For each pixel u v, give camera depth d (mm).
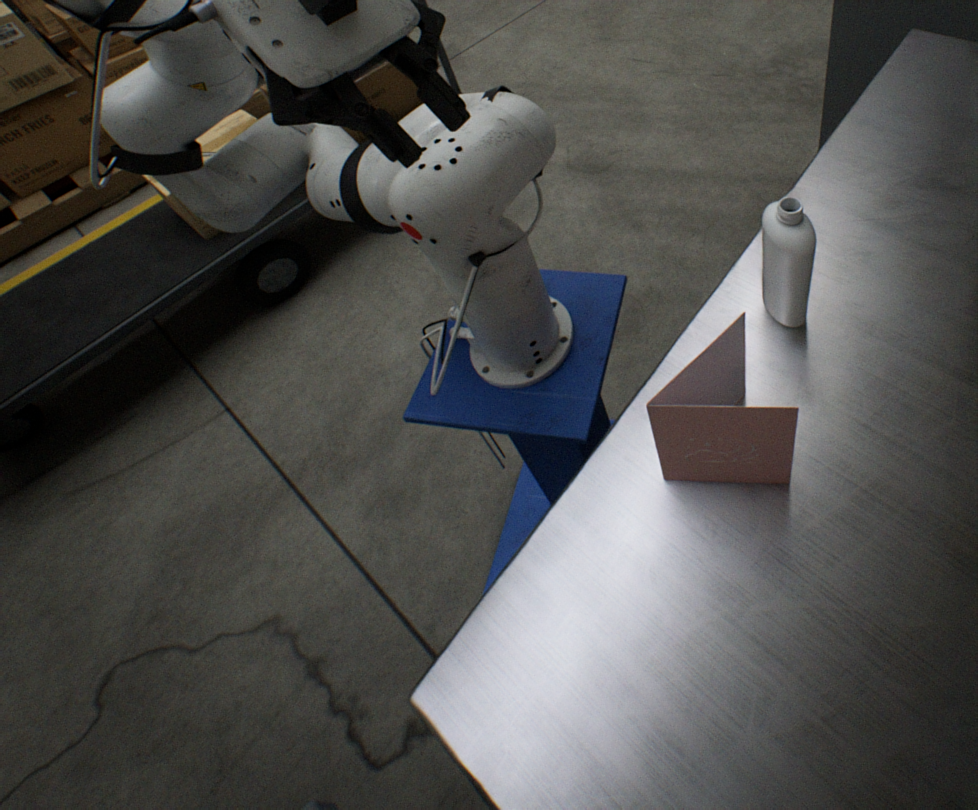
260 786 1019
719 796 379
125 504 1393
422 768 1017
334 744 1050
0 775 1061
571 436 649
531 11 3056
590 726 409
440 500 1335
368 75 1831
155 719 1098
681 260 1773
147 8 498
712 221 1876
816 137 2127
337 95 403
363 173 594
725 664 427
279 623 1191
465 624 459
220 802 1009
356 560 1261
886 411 549
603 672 430
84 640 1200
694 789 383
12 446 1506
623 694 420
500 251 572
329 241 1967
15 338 1445
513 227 618
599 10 2995
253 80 646
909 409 548
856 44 1301
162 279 1544
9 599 1268
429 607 1187
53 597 1263
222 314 1783
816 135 2135
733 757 392
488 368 714
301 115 376
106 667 1163
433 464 1395
